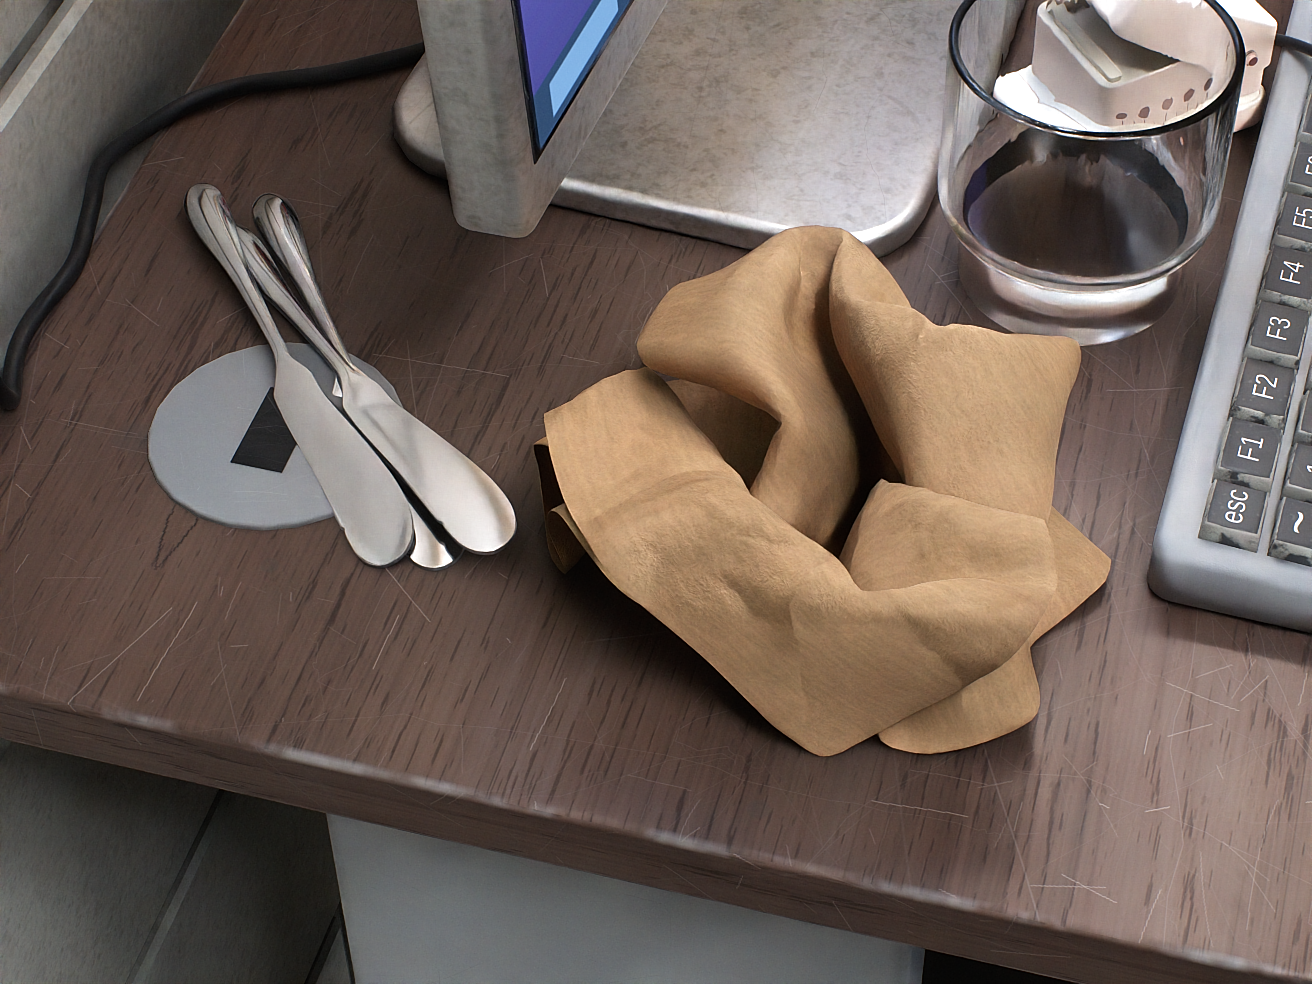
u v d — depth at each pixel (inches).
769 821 27.59
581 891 31.47
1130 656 29.00
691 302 29.07
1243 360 30.78
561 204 34.02
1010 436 27.94
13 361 32.02
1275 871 27.07
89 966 40.13
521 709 28.64
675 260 33.42
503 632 29.37
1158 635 29.20
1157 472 30.85
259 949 47.89
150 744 28.86
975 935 27.16
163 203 34.31
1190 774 27.92
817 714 27.72
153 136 36.58
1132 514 30.41
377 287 33.17
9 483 31.00
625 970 32.43
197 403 31.72
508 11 24.69
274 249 33.49
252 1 37.18
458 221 26.54
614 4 27.20
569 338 32.50
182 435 31.37
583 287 33.11
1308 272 31.68
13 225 32.93
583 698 28.73
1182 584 29.17
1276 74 34.61
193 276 33.36
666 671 28.96
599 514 27.48
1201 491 29.59
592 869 28.22
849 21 35.90
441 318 32.77
